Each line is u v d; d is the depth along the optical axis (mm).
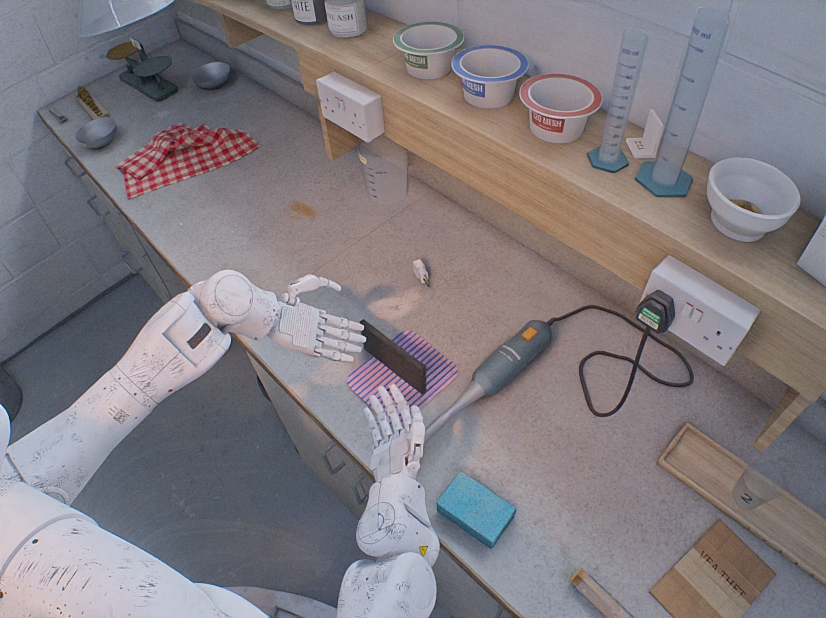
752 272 707
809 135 711
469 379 1092
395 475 806
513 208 968
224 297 789
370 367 1114
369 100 1043
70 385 2180
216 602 337
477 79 899
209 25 1881
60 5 1698
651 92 861
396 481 780
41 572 294
